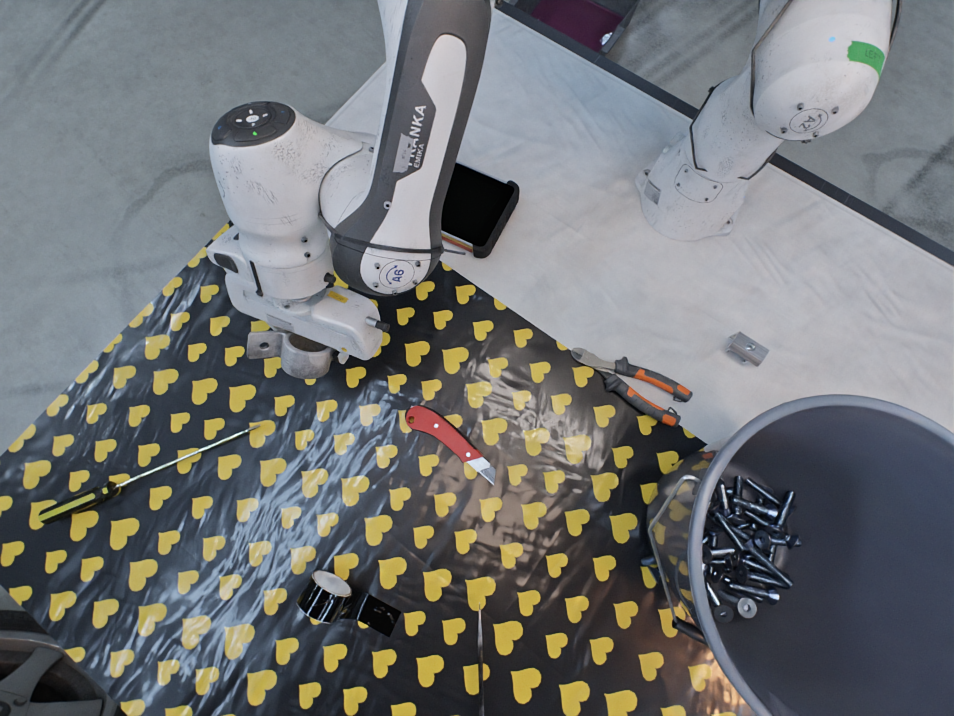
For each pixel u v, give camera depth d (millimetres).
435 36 289
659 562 484
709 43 1843
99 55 1854
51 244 1641
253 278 474
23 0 1932
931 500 452
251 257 441
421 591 628
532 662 605
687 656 605
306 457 674
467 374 704
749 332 718
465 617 619
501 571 633
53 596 630
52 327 1561
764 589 589
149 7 1916
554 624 616
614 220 769
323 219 411
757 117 452
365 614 620
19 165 1726
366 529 648
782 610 576
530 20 883
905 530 485
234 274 528
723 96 524
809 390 694
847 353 708
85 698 1138
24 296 1591
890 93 1774
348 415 690
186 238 1642
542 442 677
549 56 857
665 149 726
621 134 812
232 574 635
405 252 378
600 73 846
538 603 623
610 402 691
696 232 740
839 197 780
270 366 710
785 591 597
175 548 644
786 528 635
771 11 441
